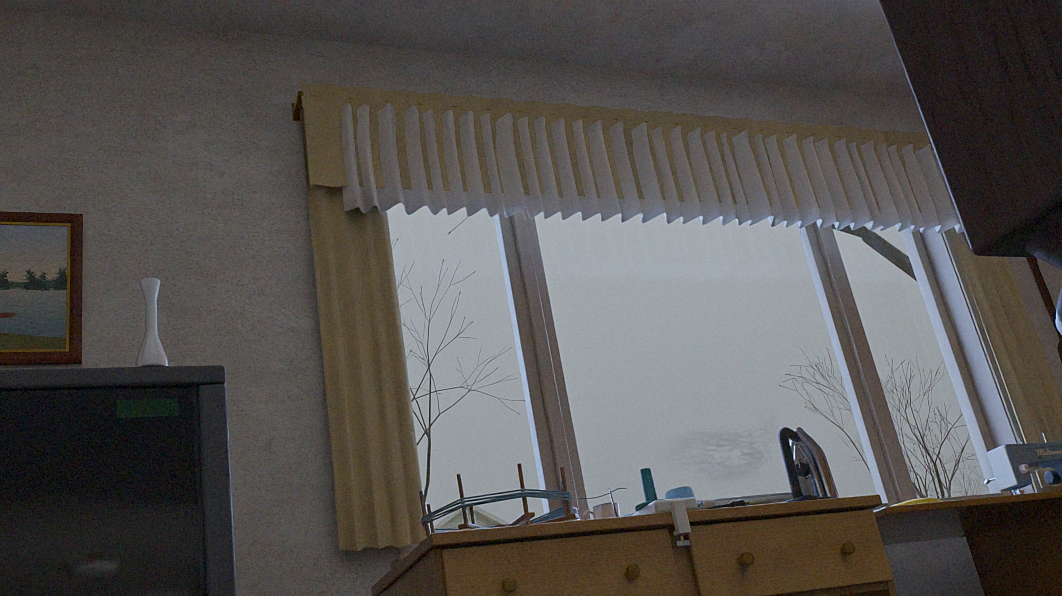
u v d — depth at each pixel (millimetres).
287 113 3005
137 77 2883
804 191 3447
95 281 2595
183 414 2006
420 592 2105
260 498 2509
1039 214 219
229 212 2805
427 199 2917
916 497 3325
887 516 2502
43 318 2502
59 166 2692
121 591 1835
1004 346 3549
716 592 2181
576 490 2915
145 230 2699
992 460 3067
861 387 3441
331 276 2769
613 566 2125
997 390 3526
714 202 3278
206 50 3000
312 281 2804
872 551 2363
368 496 2559
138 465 1936
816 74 3779
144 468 1938
